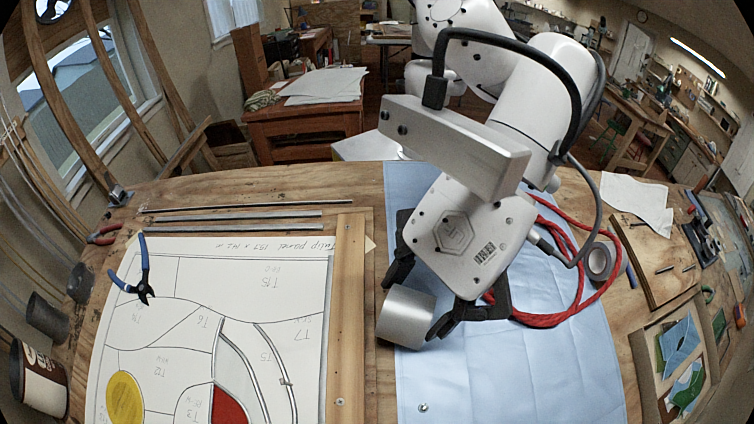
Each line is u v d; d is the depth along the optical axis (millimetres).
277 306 281
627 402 171
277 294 291
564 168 484
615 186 451
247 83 1562
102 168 546
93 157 497
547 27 3774
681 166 1677
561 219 385
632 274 289
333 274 289
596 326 257
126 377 186
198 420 181
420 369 251
